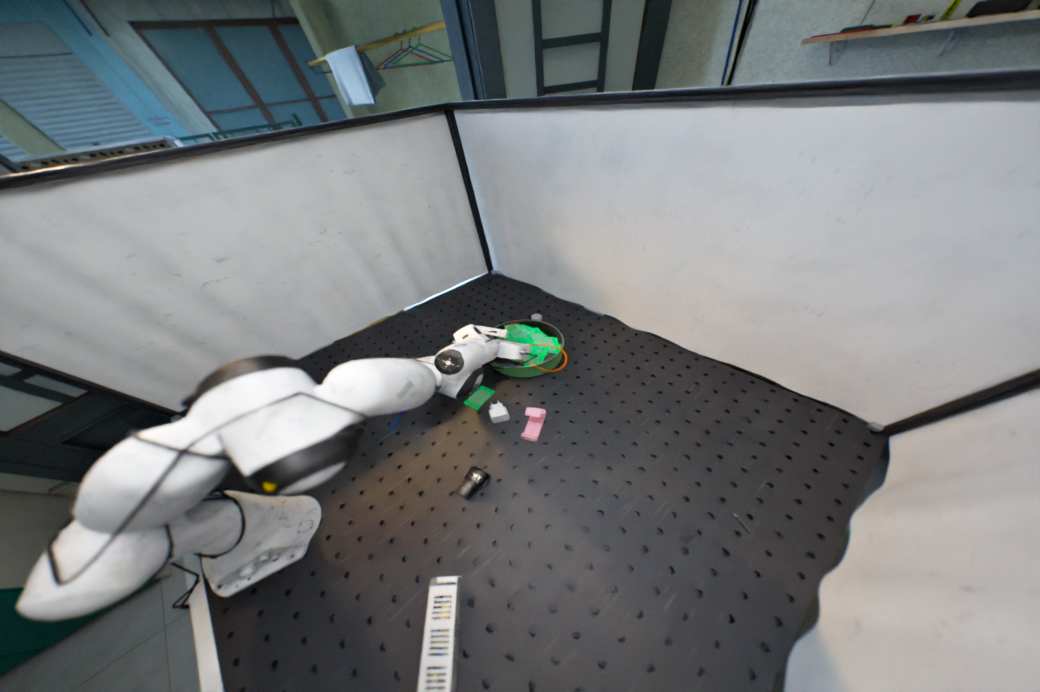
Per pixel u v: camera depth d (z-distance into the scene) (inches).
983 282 18.24
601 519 25.05
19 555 36.08
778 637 19.17
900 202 18.27
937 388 23.51
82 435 36.04
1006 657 11.56
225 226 30.79
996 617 12.35
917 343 22.38
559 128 29.33
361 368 15.75
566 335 42.41
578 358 38.90
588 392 34.76
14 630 36.04
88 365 30.60
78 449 35.66
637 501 25.79
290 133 28.84
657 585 21.61
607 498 26.20
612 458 28.77
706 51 46.50
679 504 25.31
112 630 43.02
